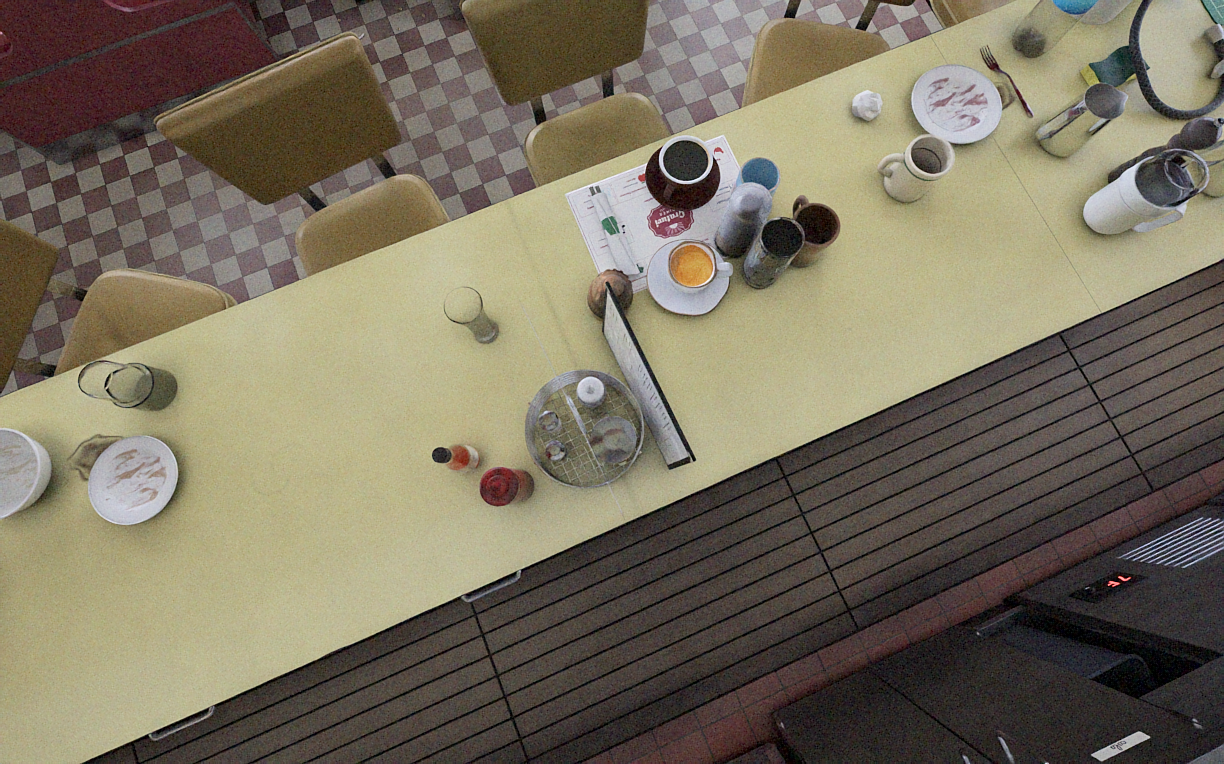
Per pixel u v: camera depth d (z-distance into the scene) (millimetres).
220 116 1052
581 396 833
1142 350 1962
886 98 1093
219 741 1737
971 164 1066
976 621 1759
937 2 1504
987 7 1462
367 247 1340
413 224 1347
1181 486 1874
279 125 1120
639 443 910
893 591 1814
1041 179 1059
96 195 2085
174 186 2091
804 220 995
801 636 1789
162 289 1320
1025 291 1018
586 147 1382
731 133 1079
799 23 1454
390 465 962
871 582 1820
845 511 1862
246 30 1926
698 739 1734
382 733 1740
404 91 2163
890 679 1556
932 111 1077
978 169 1064
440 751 1734
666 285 1011
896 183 1020
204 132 1063
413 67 2183
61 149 2052
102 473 945
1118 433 1915
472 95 2159
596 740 1734
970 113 1076
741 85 2164
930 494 1872
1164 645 1258
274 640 910
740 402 981
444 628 1808
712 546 1842
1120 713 1090
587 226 1044
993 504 1865
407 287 1023
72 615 918
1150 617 1335
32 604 921
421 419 977
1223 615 1234
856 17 2220
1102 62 1077
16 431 915
